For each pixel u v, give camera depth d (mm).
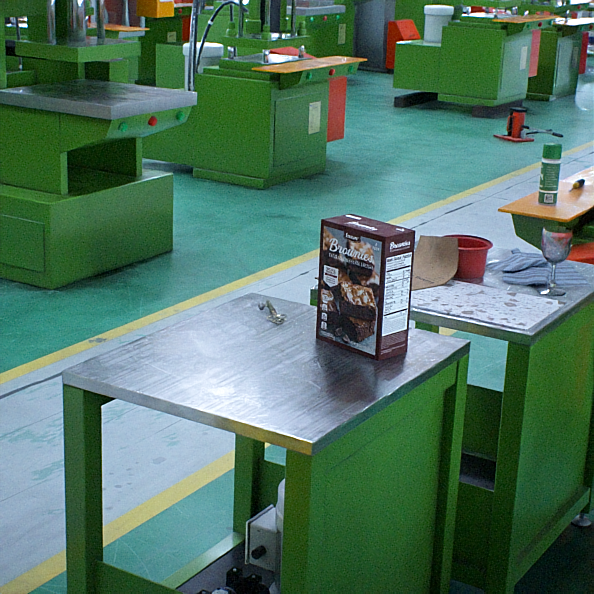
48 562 3397
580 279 3385
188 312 5571
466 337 5380
